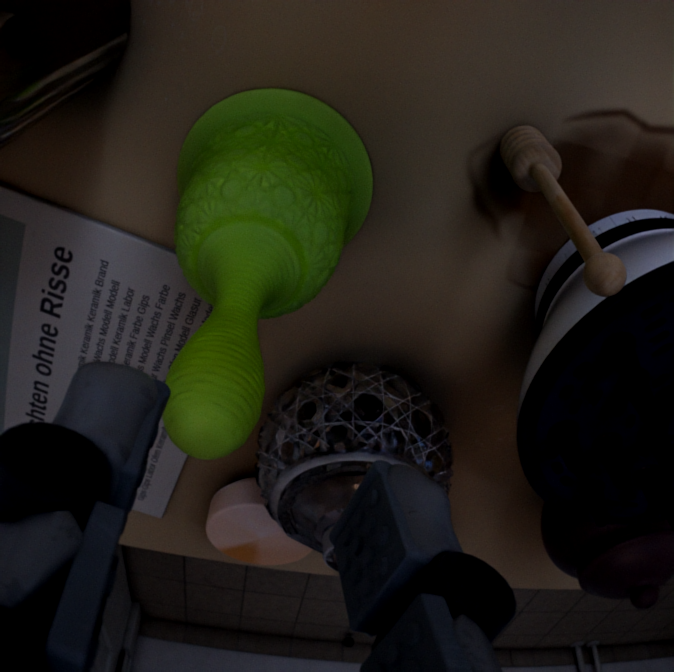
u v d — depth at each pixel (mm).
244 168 191
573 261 253
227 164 194
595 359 202
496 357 313
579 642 2226
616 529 307
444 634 63
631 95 231
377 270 280
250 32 215
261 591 1874
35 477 53
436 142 244
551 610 2025
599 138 242
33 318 287
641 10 209
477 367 317
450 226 267
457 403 333
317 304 291
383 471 91
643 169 250
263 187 187
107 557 50
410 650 65
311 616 1986
